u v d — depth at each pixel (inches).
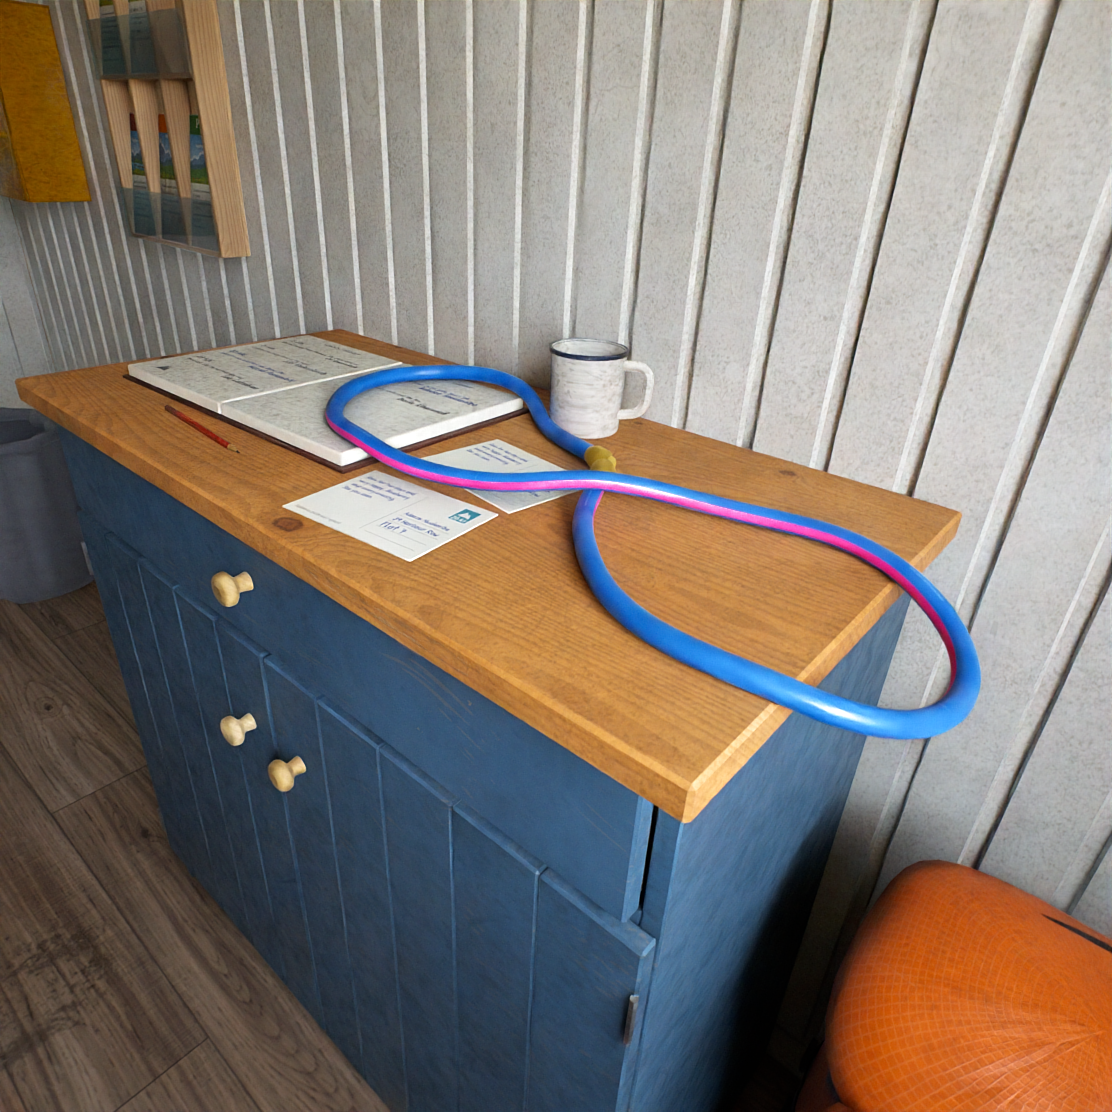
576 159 33.32
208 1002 45.49
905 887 24.92
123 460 29.69
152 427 30.97
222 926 49.86
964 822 31.44
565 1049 23.45
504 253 37.57
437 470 26.29
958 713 17.61
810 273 28.13
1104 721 26.61
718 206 29.59
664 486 25.19
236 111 48.32
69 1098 40.69
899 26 23.80
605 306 34.65
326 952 36.18
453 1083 30.83
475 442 31.13
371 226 43.45
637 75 29.98
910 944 22.88
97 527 37.91
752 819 22.38
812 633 19.74
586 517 23.76
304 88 43.29
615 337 34.86
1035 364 24.42
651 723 16.35
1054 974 21.78
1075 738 27.44
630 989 19.93
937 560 28.57
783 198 28.09
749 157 28.18
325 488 26.42
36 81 61.05
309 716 27.98
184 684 36.85
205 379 34.86
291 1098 41.17
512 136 34.91
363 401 33.04
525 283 37.68
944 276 25.28
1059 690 27.36
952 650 19.76
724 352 31.50
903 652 30.71
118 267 67.81
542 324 37.48
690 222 30.57
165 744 43.04
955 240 24.73
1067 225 22.70
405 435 29.73
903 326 26.63
